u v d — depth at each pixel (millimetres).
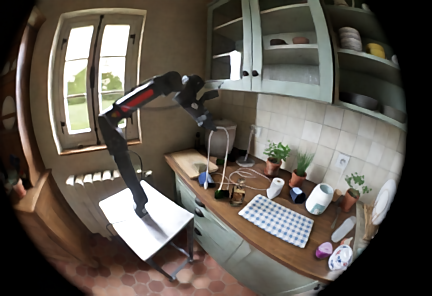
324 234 207
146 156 947
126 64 771
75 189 505
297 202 454
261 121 915
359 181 239
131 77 820
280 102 767
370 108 176
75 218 523
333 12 180
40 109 363
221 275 523
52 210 282
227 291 339
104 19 532
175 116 1021
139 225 363
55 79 448
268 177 708
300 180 534
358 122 319
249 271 351
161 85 352
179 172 768
